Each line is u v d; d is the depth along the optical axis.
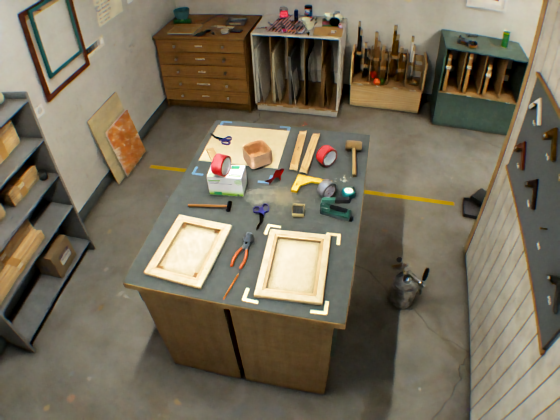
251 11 4.464
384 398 2.414
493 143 4.163
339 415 2.356
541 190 1.794
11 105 2.295
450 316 2.788
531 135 1.977
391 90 4.455
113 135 3.722
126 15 3.674
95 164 3.645
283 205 2.313
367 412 2.358
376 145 4.162
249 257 2.069
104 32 3.404
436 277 3.027
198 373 2.577
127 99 3.993
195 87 4.545
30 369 2.559
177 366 2.611
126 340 2.745
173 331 2.286
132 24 3.809
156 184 3.861
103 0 3.273
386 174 3.850
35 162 2.733
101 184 3.764
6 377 2.502
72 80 3.125
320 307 1.857
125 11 3.643
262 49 4.394
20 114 2.440
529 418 1.495
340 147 2.660
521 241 2.020
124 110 3.882
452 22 4.027
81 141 3.390
